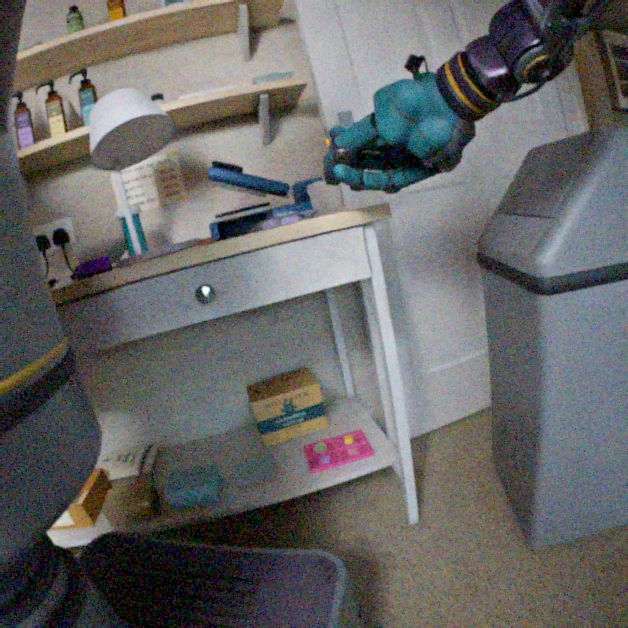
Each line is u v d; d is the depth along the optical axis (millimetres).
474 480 952
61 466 212
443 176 1070
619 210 474
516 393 712
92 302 609
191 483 861
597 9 224
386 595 681
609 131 454
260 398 1046
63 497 205
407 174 530
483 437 1123
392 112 424
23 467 181
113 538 633
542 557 645
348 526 914
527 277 561
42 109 930
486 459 1019
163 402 1177
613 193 469
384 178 551
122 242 893
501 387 816
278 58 1050
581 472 596
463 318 1173
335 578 482
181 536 980
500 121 1083
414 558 760
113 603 473
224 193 1100
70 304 601
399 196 1060
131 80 975
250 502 835
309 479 879
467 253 1136
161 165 1043
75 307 603
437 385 1197
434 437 1200
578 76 2228
